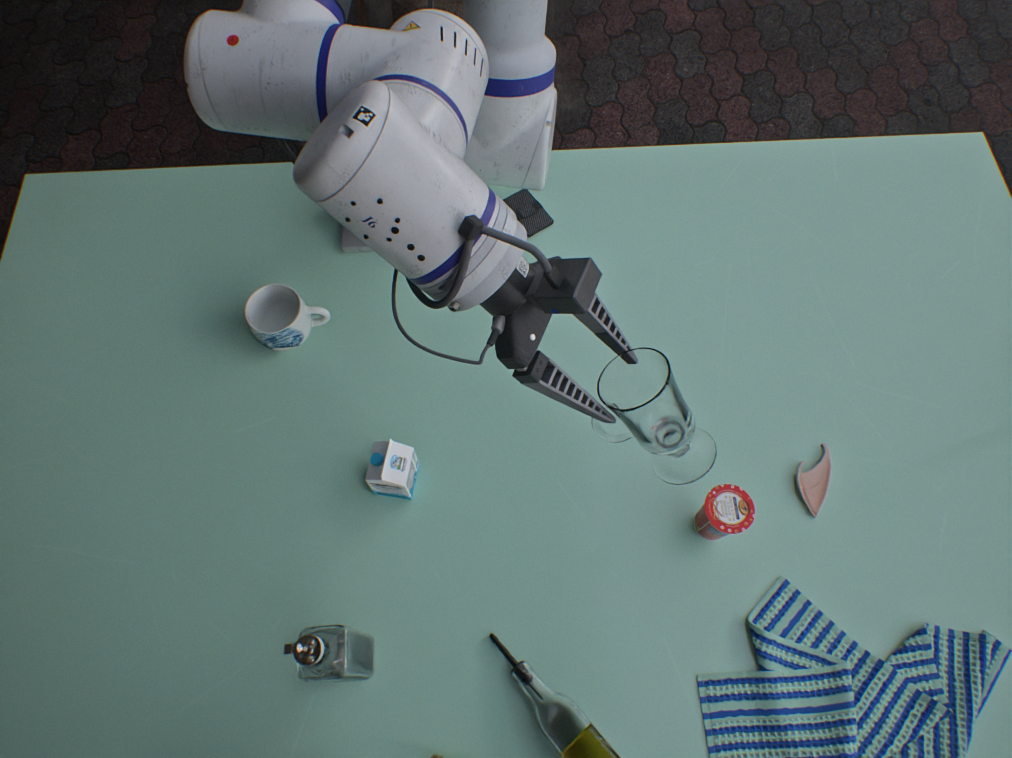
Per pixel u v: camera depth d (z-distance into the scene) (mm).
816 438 1128
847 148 1377
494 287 556
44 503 1085
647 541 1060
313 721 959
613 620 1013
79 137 2374
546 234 1293
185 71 580
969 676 971
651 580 1037
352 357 1189
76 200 1326
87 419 1142
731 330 1210
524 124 1024
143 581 1036
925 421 1140
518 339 596
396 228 510
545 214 1301
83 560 1049
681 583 1035
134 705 968
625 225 1301
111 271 1260
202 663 990
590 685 978
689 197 1328
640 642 1001
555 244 1284
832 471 1105
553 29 2585
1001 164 2325
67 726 957
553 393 633
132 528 1069
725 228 1298
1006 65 2510
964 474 1103
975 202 1323
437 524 1071
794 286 1246
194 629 1009
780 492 1091
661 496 1089
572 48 2546
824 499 1075
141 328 1212
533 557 1051
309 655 756
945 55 2531
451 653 995
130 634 1006
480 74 607
